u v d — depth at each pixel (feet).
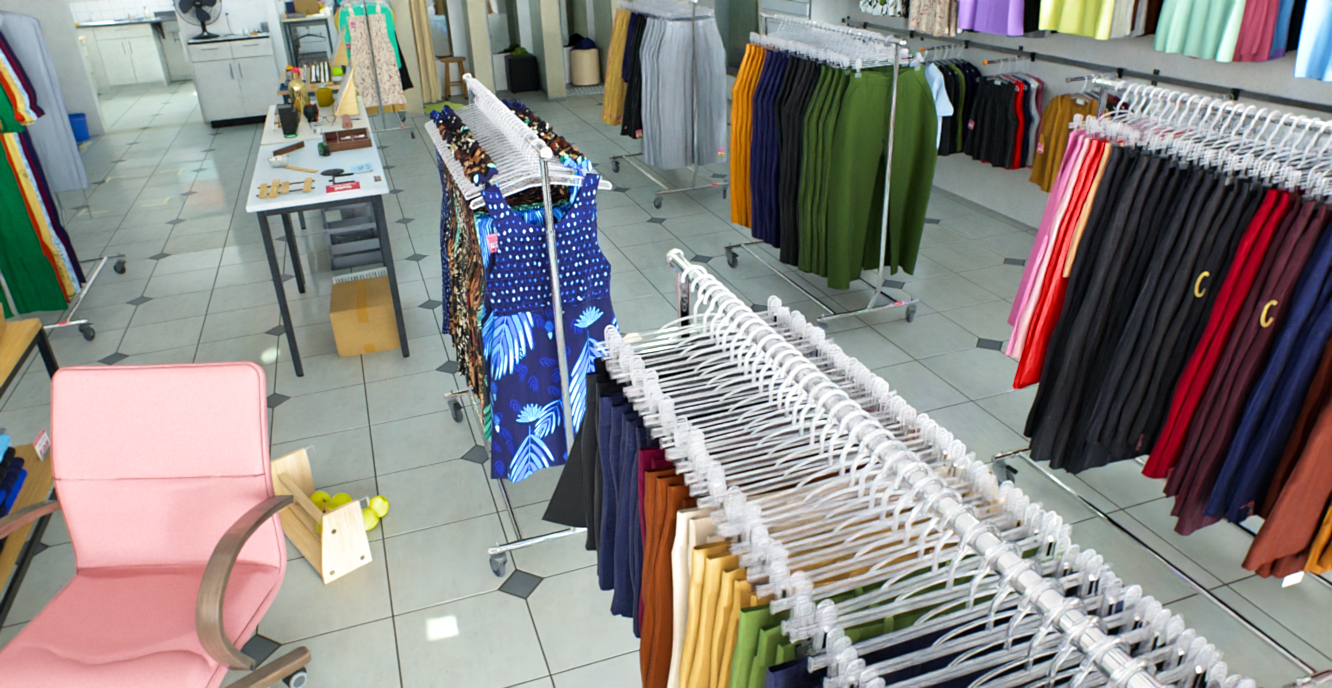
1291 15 12.061
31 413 12.995
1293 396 6.595
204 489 7.133
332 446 11.781
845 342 13.818
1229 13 11.901
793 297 15.462
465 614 8.835
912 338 13.833
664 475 3.748
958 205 19.572
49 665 6.276
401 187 22.979
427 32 30.610
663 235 18.661
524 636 8.530
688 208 20.231
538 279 7.910
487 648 8.410
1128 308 7.995
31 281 14.617
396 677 8.136
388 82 27.082
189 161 26.812
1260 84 13.061
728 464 3.889
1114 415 8.070
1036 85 16.774
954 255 16.898
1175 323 7.543
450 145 9.029
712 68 19.161
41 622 6.711
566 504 4.938
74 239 20.421
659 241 18.354
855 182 12.750
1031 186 17.947
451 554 9.677
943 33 17.853
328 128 16.669
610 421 4.408
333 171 13.644
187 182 24.569
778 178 14.426
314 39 41.252
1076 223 8.511
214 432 7.082
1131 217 7.910
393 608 8.958
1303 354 6.499
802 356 4.757
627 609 4.625
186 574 7.244
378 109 28.289
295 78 17.809
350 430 12.130
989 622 3.033
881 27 21.637
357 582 9.334
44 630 6.629
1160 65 14.593
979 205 19.511
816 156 12.951
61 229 15.620
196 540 7.302
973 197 19.733
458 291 9.818
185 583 7.127
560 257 7.894
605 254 17.802
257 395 7.104
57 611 6.832
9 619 9.066
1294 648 7.943
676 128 19.410
